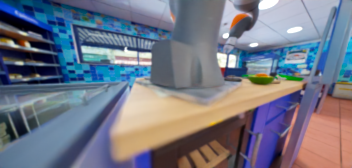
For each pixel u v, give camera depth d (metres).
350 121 1.289
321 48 0.398
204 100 0.126
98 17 1.808
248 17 0.568
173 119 0.096
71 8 1.620
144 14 1.816
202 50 0.228
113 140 0.071
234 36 0.637
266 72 4.101
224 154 0.339
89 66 1.879
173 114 0.103
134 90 0.218
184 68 0.210
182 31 0.224
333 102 2.131
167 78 0.205
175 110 0.114
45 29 1.469
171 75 0.193
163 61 0.207
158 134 0.090
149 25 2.262
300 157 0.722
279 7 1.537
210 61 0.235
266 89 0.267
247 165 0.343
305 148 0.809
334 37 0.368
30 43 1.425
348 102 2.155
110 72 2.070
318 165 0.662
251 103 0.185
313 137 0.951
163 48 0.201
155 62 0.233
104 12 1.780
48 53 1.513
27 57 1.436
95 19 1.793
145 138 0.084
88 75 1.897
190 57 0.220
